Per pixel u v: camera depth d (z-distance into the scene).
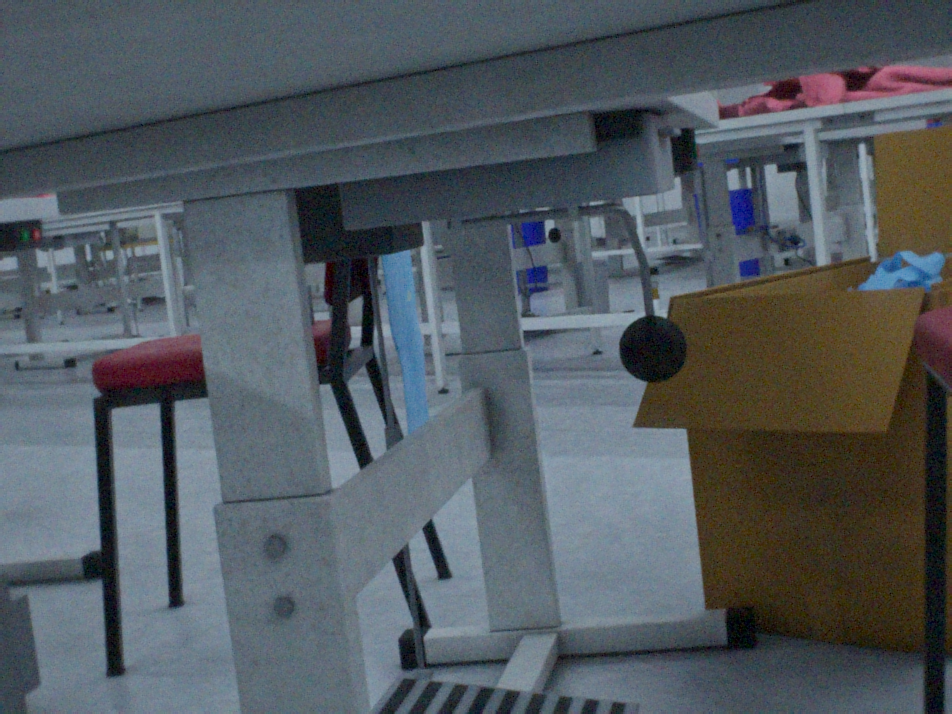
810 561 2.254
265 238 1.280
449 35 0.655
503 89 0.788
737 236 6.202
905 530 2.141
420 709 1.889
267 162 1.265
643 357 1.951
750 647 2.267
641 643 2.296
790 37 0.685
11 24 0.471
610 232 11.153
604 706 1.940
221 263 1.289
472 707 1.905
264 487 1.304
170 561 2.922
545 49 0.769
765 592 2.315
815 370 2.111
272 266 1.281
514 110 0.786
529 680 2.102
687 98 1.484
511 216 1.887
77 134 0.987
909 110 4.409
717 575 2.371
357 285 2.581
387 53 0.701
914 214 2.688
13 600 1.396
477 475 2.319
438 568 2.902
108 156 0.994
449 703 1.914
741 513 2.324
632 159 1.293
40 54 0.553
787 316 2.189
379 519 1.675
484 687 1.977
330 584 1.297
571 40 0.744
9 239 3.048
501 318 2.292
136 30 0.520
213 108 0.905
